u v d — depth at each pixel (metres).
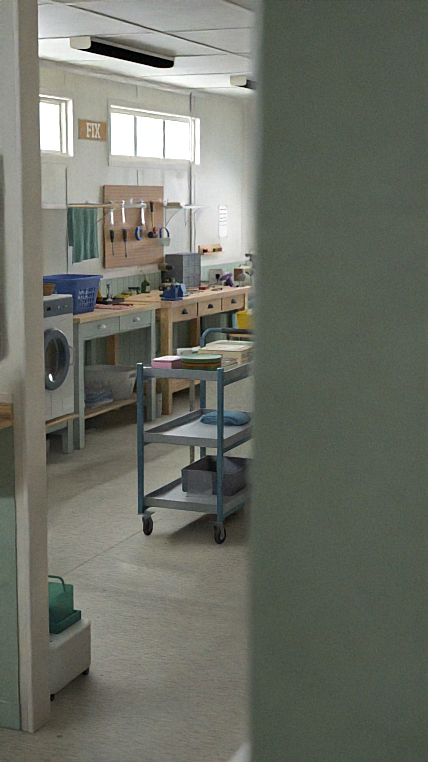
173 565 5.687
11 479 3.808
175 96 10.722
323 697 0.877
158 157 10.662
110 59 8.535
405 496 0.833
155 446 8.390
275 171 0.838
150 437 6.076
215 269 11.108
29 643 3.862
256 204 0.846
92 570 5.608
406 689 0.852
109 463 7.853
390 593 0.847
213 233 11.709
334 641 0.868
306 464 0.858
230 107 11.921
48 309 7.743
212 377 5.902
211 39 7.451
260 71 0.832
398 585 0.844
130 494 7.038
